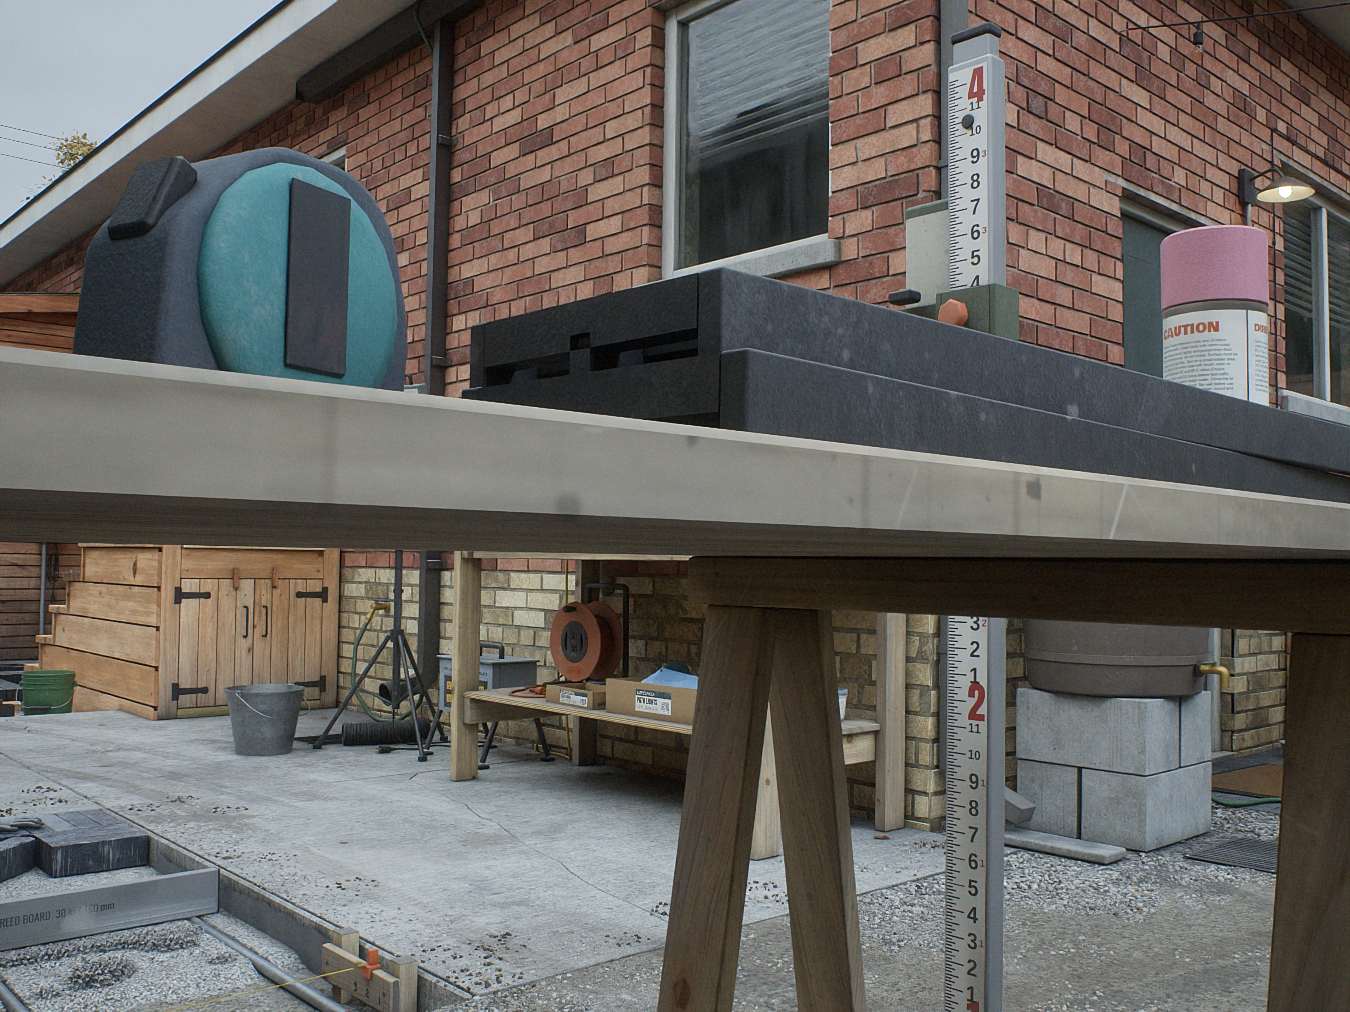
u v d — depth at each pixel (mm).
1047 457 350
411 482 175
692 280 278
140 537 436
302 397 164
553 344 315
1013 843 3233
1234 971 2227
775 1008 2031
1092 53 4162
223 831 3274
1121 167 4287
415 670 4861
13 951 2478
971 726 1170
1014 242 3792
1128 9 4349
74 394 144
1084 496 301
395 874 2865
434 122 5452
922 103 3542
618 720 3511
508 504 186
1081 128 4101
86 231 9549
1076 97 4078
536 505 189
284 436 162
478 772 4283
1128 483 316
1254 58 5100
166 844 3132
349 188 311
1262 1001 2067
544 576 4823
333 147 6384
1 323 8355
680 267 4463
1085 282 4080
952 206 1211
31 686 5809
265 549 5827
